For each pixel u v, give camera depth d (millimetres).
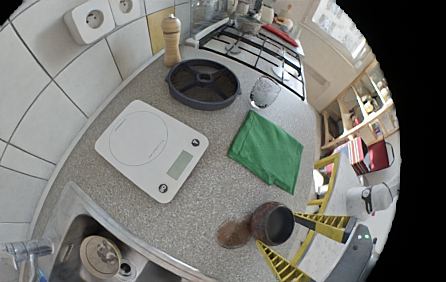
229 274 206
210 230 237
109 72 280
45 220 234
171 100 330
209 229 238
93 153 289
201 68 373
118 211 249
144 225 242
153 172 253
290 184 255
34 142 185
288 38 505
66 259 241
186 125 284
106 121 315
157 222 244
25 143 164
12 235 151
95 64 231
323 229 126
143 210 251
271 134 289
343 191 324
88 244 317
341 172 351
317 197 1051
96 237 322
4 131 111
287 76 415
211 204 253
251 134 288
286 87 375
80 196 254
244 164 271
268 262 145
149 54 361
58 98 197
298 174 266
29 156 182
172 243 231
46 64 133
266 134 290
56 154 254
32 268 113
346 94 867
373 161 465
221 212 248
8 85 86
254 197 254
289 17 704
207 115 315
